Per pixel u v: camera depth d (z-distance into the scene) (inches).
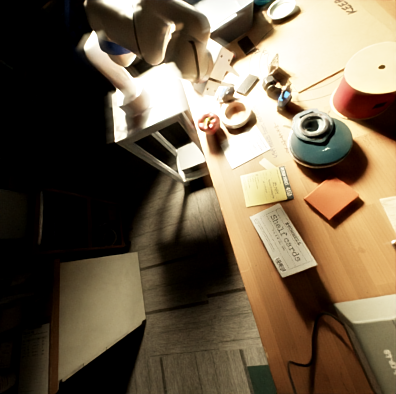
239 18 25.79
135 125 31.96
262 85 23.75
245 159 23.02
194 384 48.16
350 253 17.06
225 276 51.92
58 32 137.54
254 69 25.93
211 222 57.35
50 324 34.00
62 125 103.32
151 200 67.89
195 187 62.47
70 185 87.50
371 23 21.37
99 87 98.92
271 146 22.30
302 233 18.87
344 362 15.44
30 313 36.71
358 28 21.79
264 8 28.00
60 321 35.65
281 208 18.37
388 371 11.74
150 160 41.35
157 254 61.50
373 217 17.09
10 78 86.61
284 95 20.69
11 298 31.79
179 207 62.84
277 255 17.50
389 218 16.56
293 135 20.17
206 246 56.05
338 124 18.77
